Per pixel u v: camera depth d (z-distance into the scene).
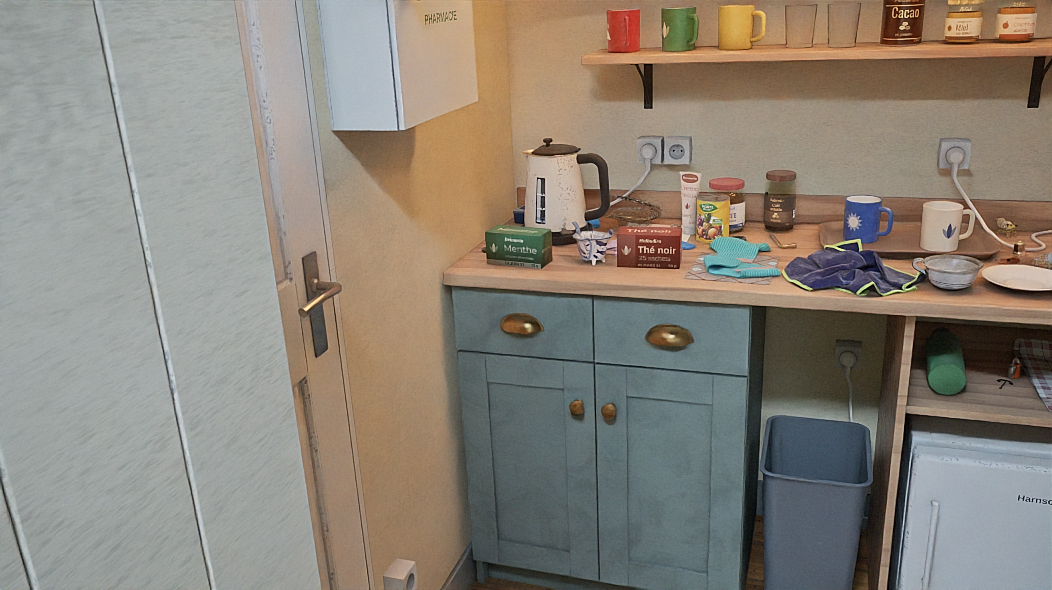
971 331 2.134
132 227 0.420
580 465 2.063
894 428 1.815
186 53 0.448
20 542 0.373
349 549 1.686
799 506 1.996
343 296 1.604
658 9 2.170
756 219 2.247
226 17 0.475
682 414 1.944
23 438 0.369
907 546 1.888
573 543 2.143
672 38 2.049
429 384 1.988
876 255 1.792
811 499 1.980
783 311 2.319
